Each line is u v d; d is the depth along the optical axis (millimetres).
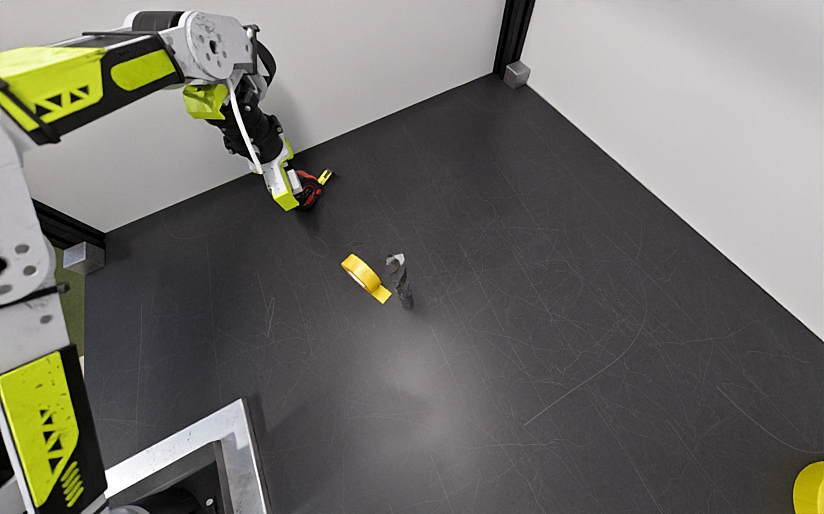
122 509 289
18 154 170
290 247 520
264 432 395
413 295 465
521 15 563
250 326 461
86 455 219
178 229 554
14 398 177
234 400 415
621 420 374
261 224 546
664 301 434
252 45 339
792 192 359
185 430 390
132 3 349
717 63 368
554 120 610
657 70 428
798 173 347
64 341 201
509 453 366
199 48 273
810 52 302
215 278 503
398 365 421
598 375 398
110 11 346
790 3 299
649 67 436
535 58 613
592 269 464
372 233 521
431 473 363
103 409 422
